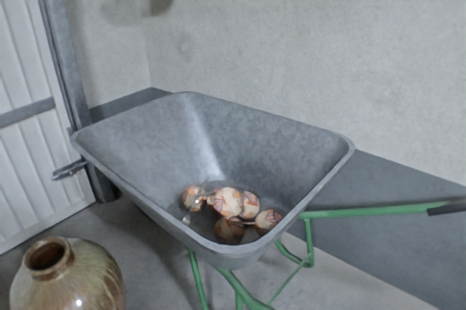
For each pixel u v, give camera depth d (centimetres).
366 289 109.0
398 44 75.1
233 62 119.9
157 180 113.4
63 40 113.8
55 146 139.9
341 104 95.4
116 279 82.9
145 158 114.3
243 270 122.4
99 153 104.3
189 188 104.2
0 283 115.0
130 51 151.9
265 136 110.4
